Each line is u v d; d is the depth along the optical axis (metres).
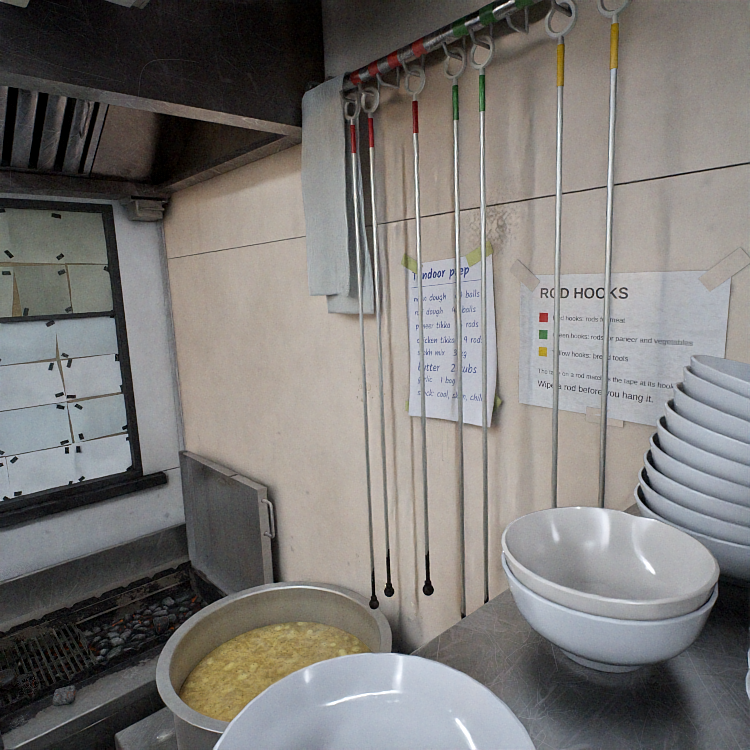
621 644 0.365
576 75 0.776
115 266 1.849
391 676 0.351
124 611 1.833
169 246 1.916
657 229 0.725
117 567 1.902
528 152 0.848
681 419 0.513
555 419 0.782
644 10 0.700
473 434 1.008
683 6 0.668
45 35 0.834
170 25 0.953
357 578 1.347
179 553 2.049
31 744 1.233
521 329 0.899
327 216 1.123
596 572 0.481
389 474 1.202
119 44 0.903
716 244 0.677
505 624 0.470
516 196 0.874
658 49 0.694
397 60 0.929
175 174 1.785
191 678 1.151
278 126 1.133
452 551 1.090
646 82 0.710
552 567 0.484
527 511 0.942
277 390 1.507
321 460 1.393
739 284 0.664
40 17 0.827
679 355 0.725
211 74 1.009
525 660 0.425
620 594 0.456
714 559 0.402
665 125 0.700
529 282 0.876
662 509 0.525
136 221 1.884
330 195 1.108
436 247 1.012
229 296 1.638
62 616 1.707
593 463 0.839
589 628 0.368
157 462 2.012
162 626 1.736
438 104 0.963
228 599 1.273
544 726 0.361
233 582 1.802
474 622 0.474
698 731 0.352
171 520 2.069
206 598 1.888
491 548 1.014
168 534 2.014
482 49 0.883
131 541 1.926
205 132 1.596
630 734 0.352
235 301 1.615
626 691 0.389
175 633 1.154
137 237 1.891
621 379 0.787
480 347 0.967
